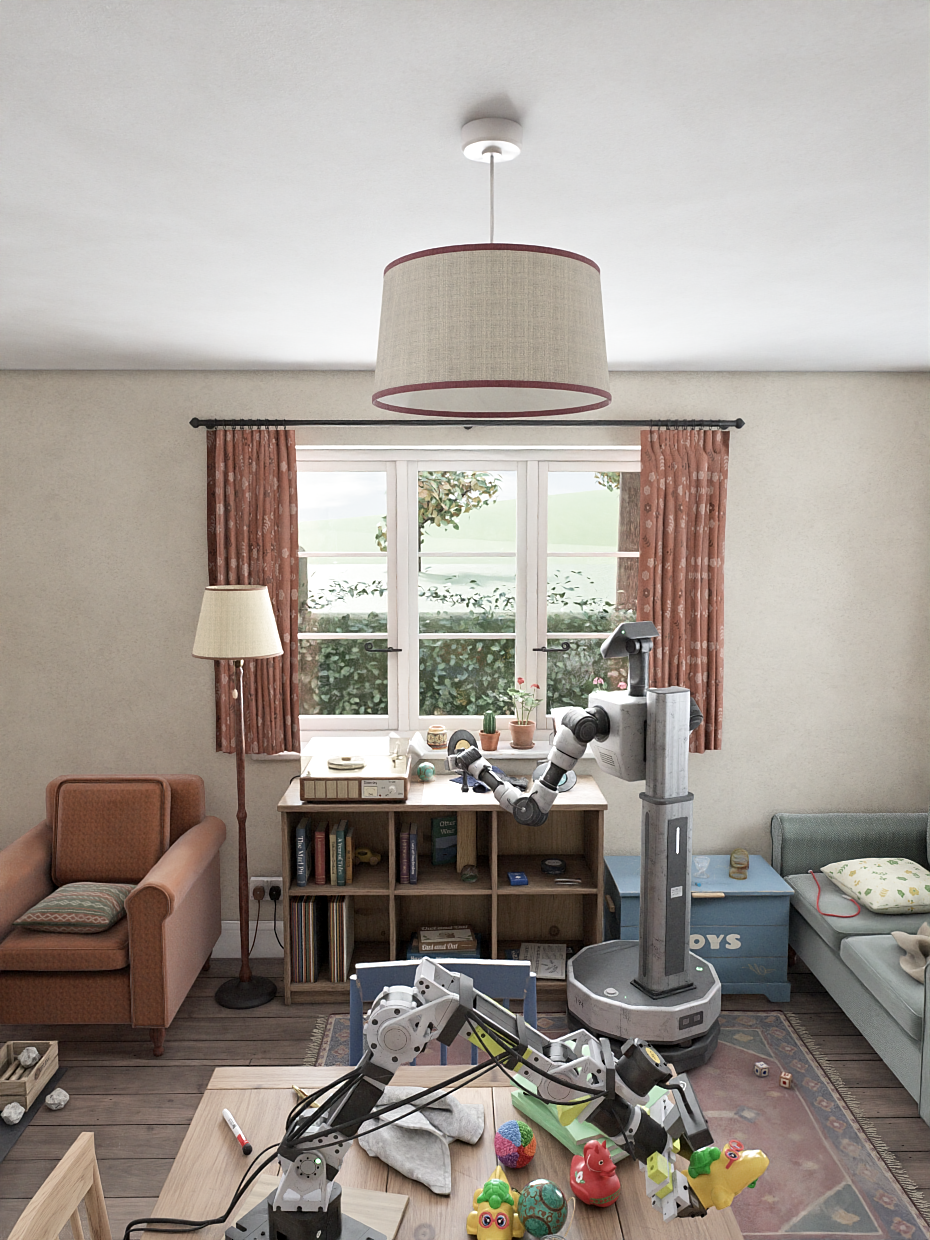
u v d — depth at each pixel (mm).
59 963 3119
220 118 1433
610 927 3802
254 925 3965
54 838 3584
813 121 1444
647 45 1216
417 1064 3170
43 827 3701
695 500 3766
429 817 3909
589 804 3502
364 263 2225
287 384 3761
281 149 1551
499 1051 1312
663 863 3057
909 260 2201
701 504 3754
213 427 3768
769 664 3900
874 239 2040
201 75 1296
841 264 2235
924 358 3490
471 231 1983
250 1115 1699
